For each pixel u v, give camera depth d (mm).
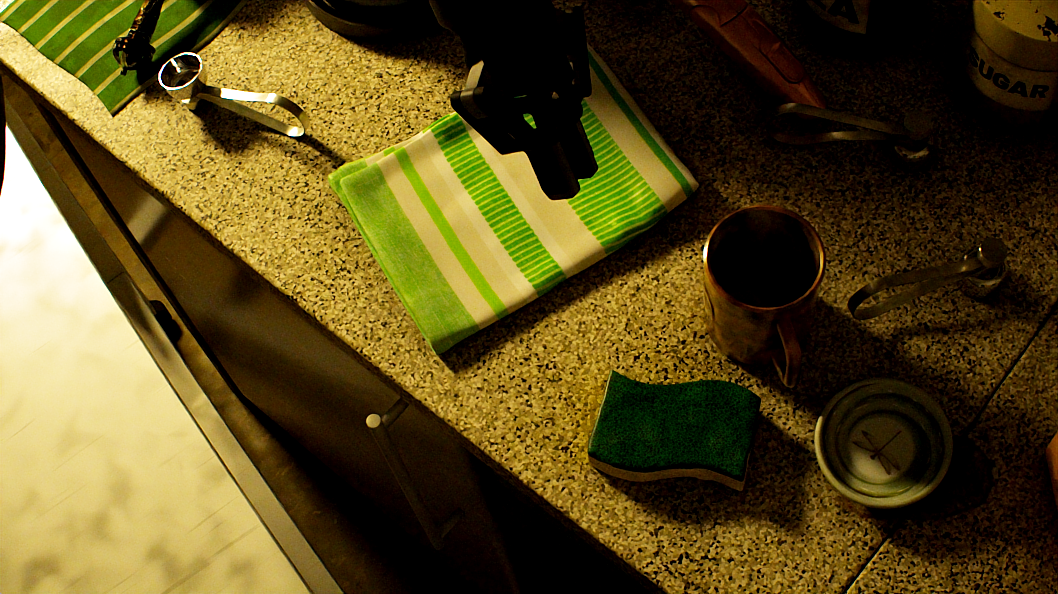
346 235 1096
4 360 1046
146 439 1005
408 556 1910
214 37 1198
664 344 1029
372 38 1170
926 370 999
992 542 937
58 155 2270
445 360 1041
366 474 1703
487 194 1086
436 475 1354
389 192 1095
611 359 1028
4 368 1043
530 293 1046
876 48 1106
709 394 979
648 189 1064
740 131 1103
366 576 1903
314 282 1081
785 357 985
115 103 1177
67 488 994
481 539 1467
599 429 978
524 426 1012
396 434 1334
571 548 1169
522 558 1380
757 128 1103
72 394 1027
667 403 981
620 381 992
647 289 1050
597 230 1061
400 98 1149
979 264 999
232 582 951
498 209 1079
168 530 972
